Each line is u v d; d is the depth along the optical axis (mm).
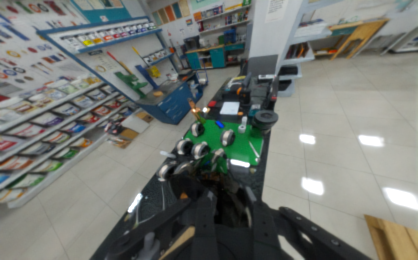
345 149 1298
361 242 824
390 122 1410
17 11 2181
